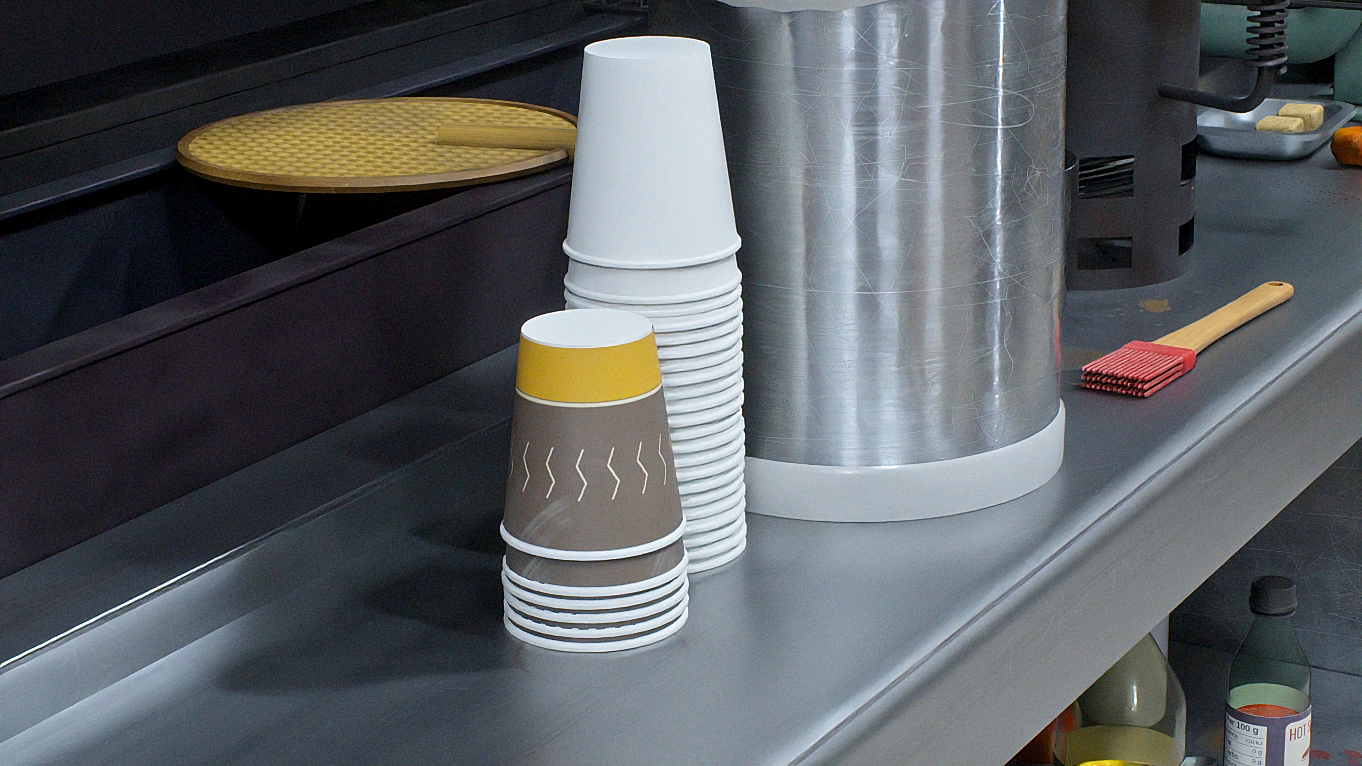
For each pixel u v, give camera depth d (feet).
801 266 3.796
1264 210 5.563
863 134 3.726
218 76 4.861
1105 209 4.973
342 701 3.332
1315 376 4.669
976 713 3.582
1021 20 3.767
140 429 3.682
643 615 3.464
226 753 3.197
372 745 3.210
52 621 3.344
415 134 4.703
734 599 3.618
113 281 4.633
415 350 4.206
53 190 4.464
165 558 3.541
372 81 5.256
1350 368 4.842
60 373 3.525
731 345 3.686
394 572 3.739
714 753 3.168
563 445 3.403
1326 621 7.273
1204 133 5.976
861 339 3.812
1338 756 6.798
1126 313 4.869
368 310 4.088
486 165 4.452
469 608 3.609
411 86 5.230
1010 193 3.827
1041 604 3.728
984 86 3.752
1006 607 3.641
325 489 3.783
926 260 3.788
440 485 3.922
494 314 4.380
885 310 3.800
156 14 5.021
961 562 3.728
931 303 3.809
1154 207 5.002
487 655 3.457
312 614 3.601
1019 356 3.915
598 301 3.621
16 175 4.467
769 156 3.768
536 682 3.373
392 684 3.377
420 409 4.117
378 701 3.329
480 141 4.587
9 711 3.216
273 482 3.815
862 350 3.816
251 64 4.939
